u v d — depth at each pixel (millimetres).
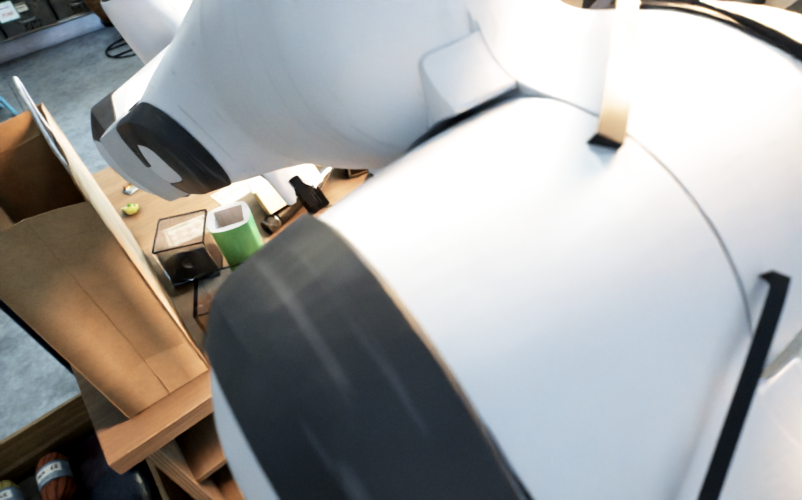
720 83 125
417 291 99
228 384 102
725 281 107
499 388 95
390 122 149
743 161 114
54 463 1205
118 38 4066
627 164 110
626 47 128
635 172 109
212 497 857
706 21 146
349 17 132
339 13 132
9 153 632
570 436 97
